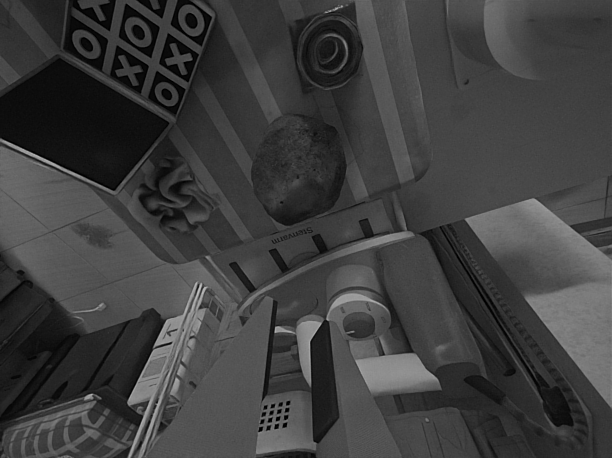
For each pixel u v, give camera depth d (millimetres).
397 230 422
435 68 308
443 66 307
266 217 369
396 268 335
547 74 241
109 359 1673
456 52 296
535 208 718
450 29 284
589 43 185
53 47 279
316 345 104
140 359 1708
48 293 1849
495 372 1198
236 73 280
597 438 513
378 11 250
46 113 244
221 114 302
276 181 266
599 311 514
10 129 228
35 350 2136
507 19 223
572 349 488
